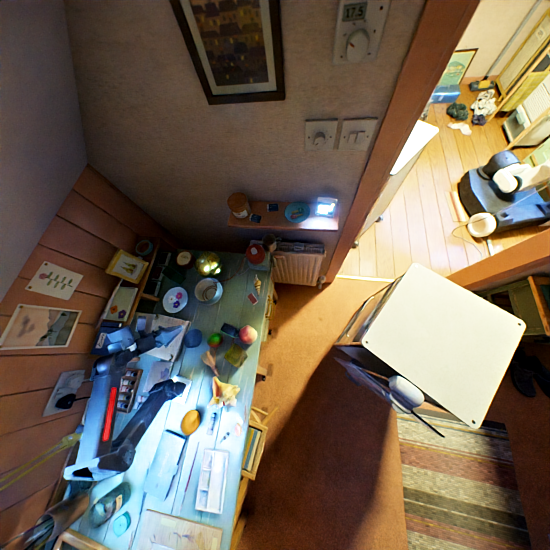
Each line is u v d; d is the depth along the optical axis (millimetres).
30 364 686
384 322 803
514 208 1609
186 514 733
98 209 864
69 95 529
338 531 1209
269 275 1036
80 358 842
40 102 442
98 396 540
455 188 1960
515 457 1226
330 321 1658
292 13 369
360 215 859
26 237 601
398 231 1872
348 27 361
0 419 627
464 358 724
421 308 804
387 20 361
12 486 667
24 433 686
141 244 1015
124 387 911
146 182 873
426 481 1235
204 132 614
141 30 419
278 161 676
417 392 694
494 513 1151
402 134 527
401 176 1334
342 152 613
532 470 1196
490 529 1131
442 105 2392
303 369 1554
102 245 892
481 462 1234
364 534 1190
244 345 924
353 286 1739
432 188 1993
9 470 660
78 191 784
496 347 723
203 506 730
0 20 302
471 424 656
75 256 792
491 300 1383
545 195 1765
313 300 1740
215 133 613
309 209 804
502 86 2264
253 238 1225
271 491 1316
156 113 580
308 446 1377
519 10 1925
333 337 1610
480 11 1961
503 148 2056
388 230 1889
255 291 1014
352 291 1724
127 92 537
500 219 1570
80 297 822
